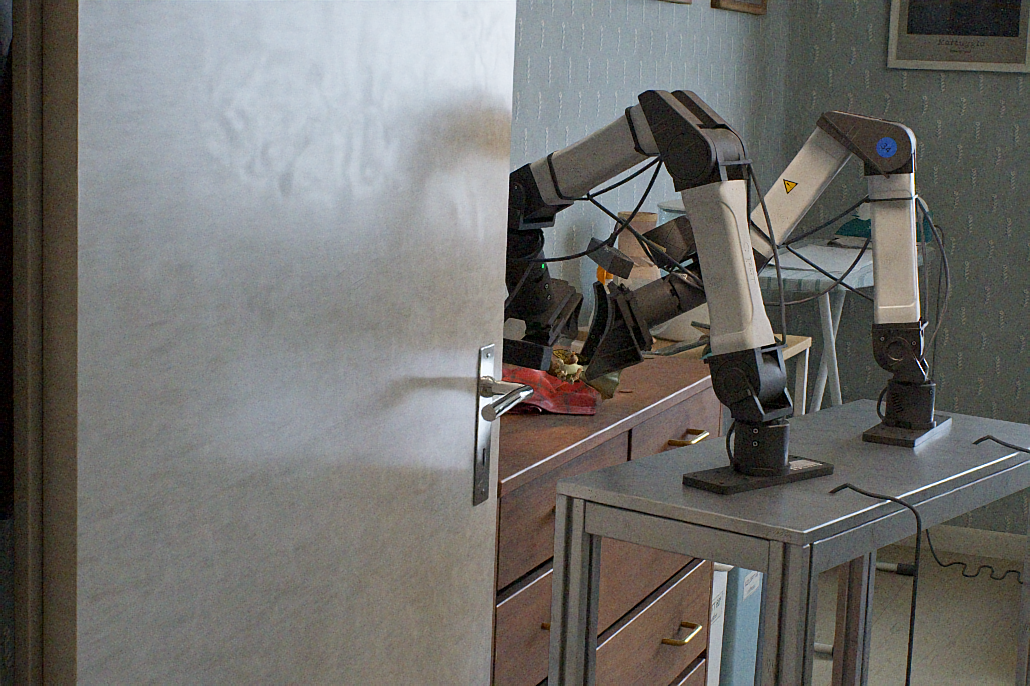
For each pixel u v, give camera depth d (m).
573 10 3.481
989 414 5.185
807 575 1.904
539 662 2.382
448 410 1.902
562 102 3.473
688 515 1.971
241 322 1.465
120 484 1.317
